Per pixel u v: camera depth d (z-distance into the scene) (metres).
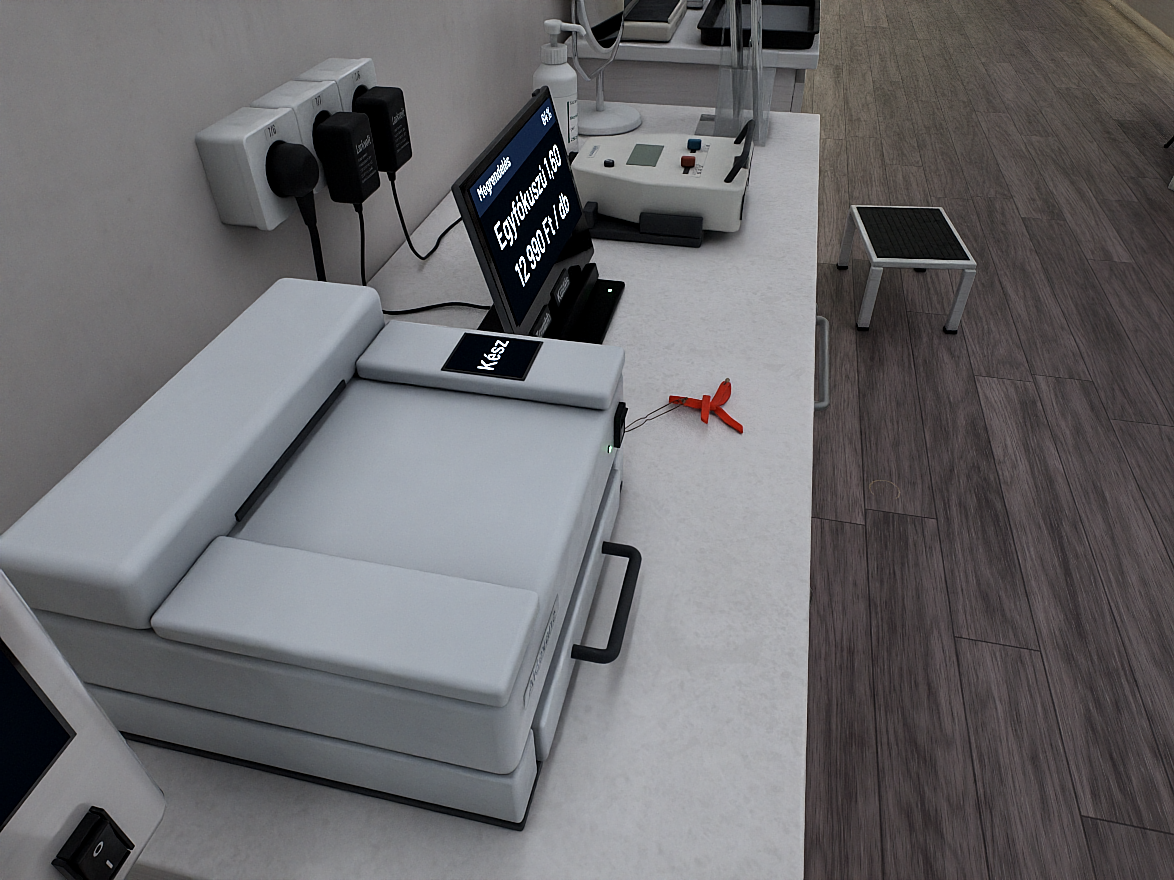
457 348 0.509
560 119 1.058
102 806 0.241
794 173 1.051
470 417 0.479
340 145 0.633
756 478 0.596
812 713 1.385
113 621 0.355
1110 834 1.221
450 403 0.490
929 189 3.116
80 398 0.497
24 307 0.450
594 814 0.405
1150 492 1.797
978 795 1.270
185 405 0.425
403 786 0.395
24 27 0.427
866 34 4.974
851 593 1.586
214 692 0.377
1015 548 1.673
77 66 0.462
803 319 0.769
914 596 1.579
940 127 3.658
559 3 1.390
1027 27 5.061
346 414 0.482
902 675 1.441
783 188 1.013
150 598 0.351
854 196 3.073
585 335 0.737
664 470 0.604
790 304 0.791
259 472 0.419
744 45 1.346
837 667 1.455
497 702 0.324
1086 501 1.778
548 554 0.394
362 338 0.510
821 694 1.413
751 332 0.752
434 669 0.327
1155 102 3.895
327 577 0.366
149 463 0.389
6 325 0.440
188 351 0.587
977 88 4.101
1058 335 2.301
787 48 1.336
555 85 1.031
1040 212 2.942
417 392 0.499
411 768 0.380
